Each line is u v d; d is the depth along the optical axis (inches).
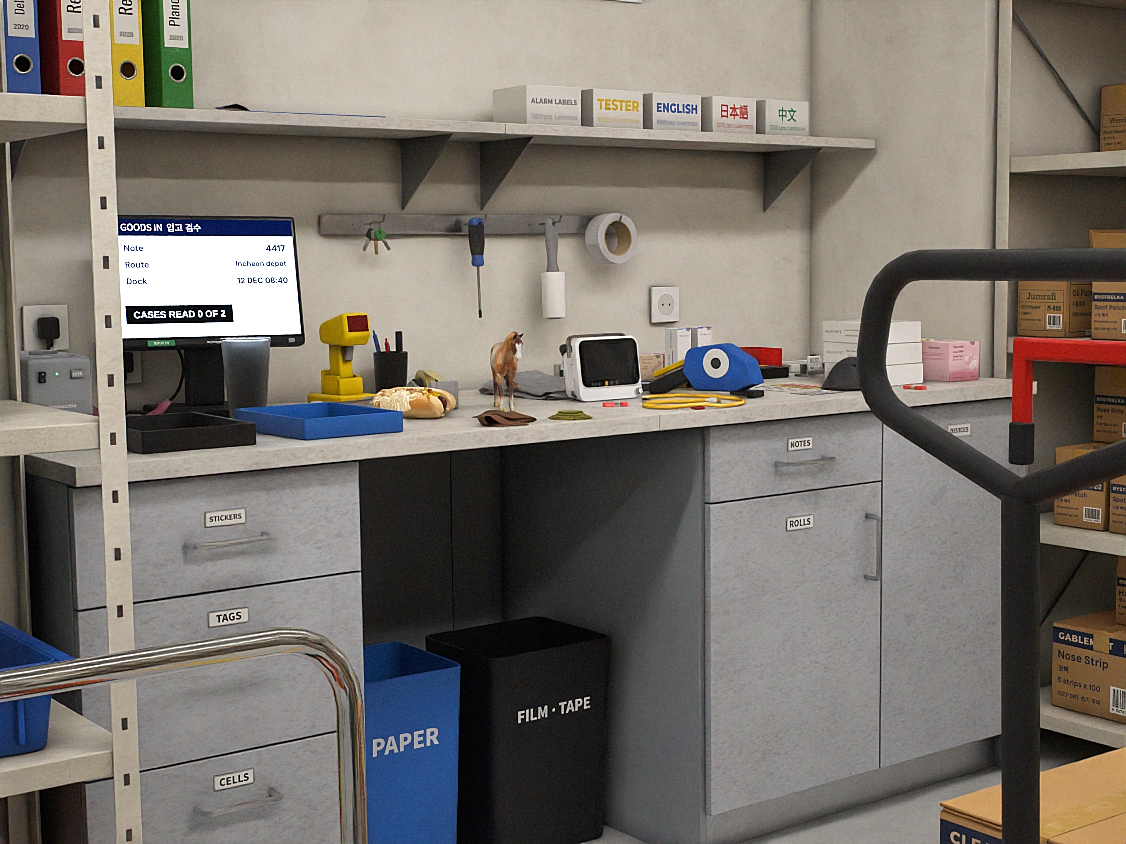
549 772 130.80
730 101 149.60
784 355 166.93
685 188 157.40
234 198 129.77
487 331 145.07
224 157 129.00
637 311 155.04
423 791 123.67
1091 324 146.17
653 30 153.59
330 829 107.33
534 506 142.56
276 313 124.34
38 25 113.82
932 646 141.71
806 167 166.74
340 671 58.06
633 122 143.17
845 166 163.27
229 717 102.38
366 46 135.72
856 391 137.73
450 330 142.75
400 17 137.42
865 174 161.27
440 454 142.47
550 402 131.00
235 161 129.58
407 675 121.83
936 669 142.26
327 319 135.51
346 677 58.20
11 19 109.19
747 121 151.13
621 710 134.92
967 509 143.08
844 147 156.57
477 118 142.73
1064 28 155.38
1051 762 153.14
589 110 140.79
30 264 120.57
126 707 85.72
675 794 130.20
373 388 138.62
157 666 53.94
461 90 141.54
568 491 138.51
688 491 126.32
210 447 102.35
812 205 167.22
